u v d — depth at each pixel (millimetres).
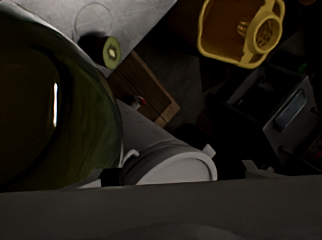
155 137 948
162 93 1322
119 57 624
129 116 1050
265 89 2171
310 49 2688
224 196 110
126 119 1029
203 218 98
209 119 2329
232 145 2487
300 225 91
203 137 2054
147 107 1308
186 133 2127
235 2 1763
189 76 2037
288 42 2483
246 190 114
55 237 93
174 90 2014
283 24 2356
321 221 92
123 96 1217
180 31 1458
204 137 2050
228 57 1544
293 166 2404
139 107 1284
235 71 2270
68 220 102
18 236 95
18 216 107
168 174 890
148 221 98
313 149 2399
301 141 2262
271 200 105
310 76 2230
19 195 122
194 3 1364
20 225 101
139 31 654
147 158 872
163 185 123
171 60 1899
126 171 860
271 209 100
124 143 934
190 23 1396
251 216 97
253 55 1683
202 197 111
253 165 163
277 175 146
